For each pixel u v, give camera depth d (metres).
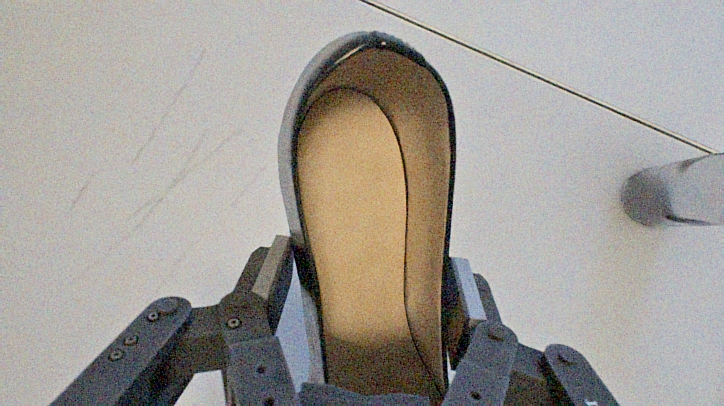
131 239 0.282
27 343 0.273
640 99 0.311
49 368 0.272
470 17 0.309
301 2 0.302
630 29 0.315
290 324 0.283
